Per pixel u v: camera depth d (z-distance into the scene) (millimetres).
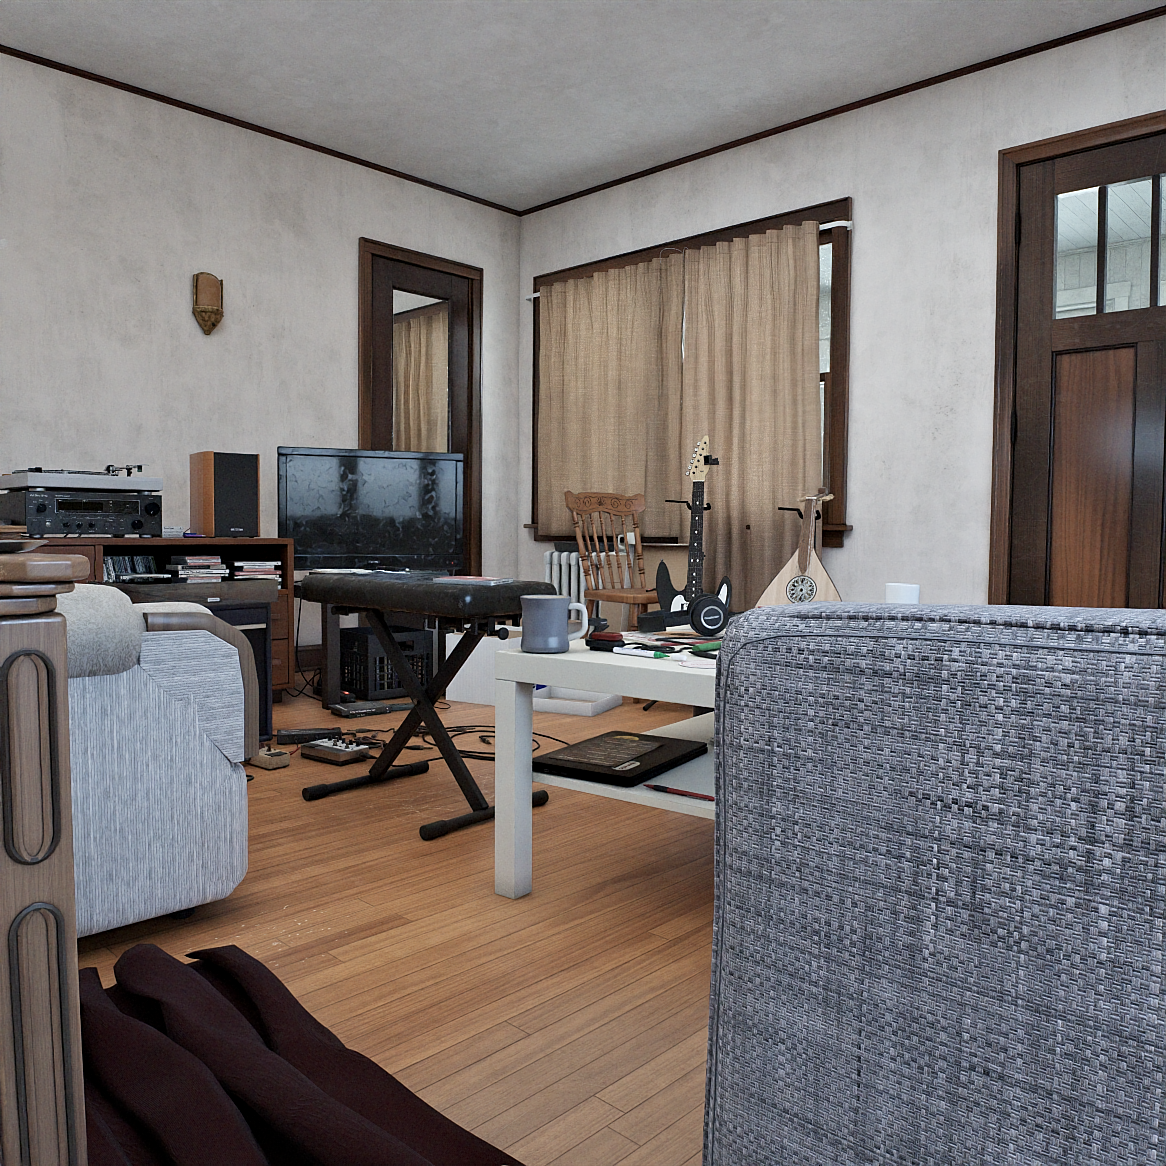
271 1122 932
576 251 4979
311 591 2316
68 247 3597
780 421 4070
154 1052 1092
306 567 3787
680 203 4494
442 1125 969
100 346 3704
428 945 1507
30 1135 685
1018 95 3402
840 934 573
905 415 3757
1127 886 466
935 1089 535
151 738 1482
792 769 592
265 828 2087
